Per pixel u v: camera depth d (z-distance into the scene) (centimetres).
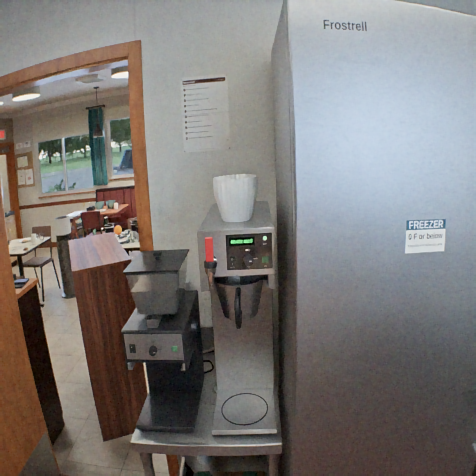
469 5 142.3
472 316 91.5
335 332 93.8
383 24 77.7
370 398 97.5
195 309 141.4
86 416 276.8
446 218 86.4
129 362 122.1
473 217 85.9
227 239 110.4
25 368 194.2
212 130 162.5
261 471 182.7
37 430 198.2
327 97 82.3
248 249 110.8
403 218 87.1
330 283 91.2
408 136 83.0
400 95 81.1
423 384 96.2
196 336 141.1
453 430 99.6
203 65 157.0
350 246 89.1
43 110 728.2
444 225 86.8
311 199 87.2
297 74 81.5
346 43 79.4
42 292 500.2
